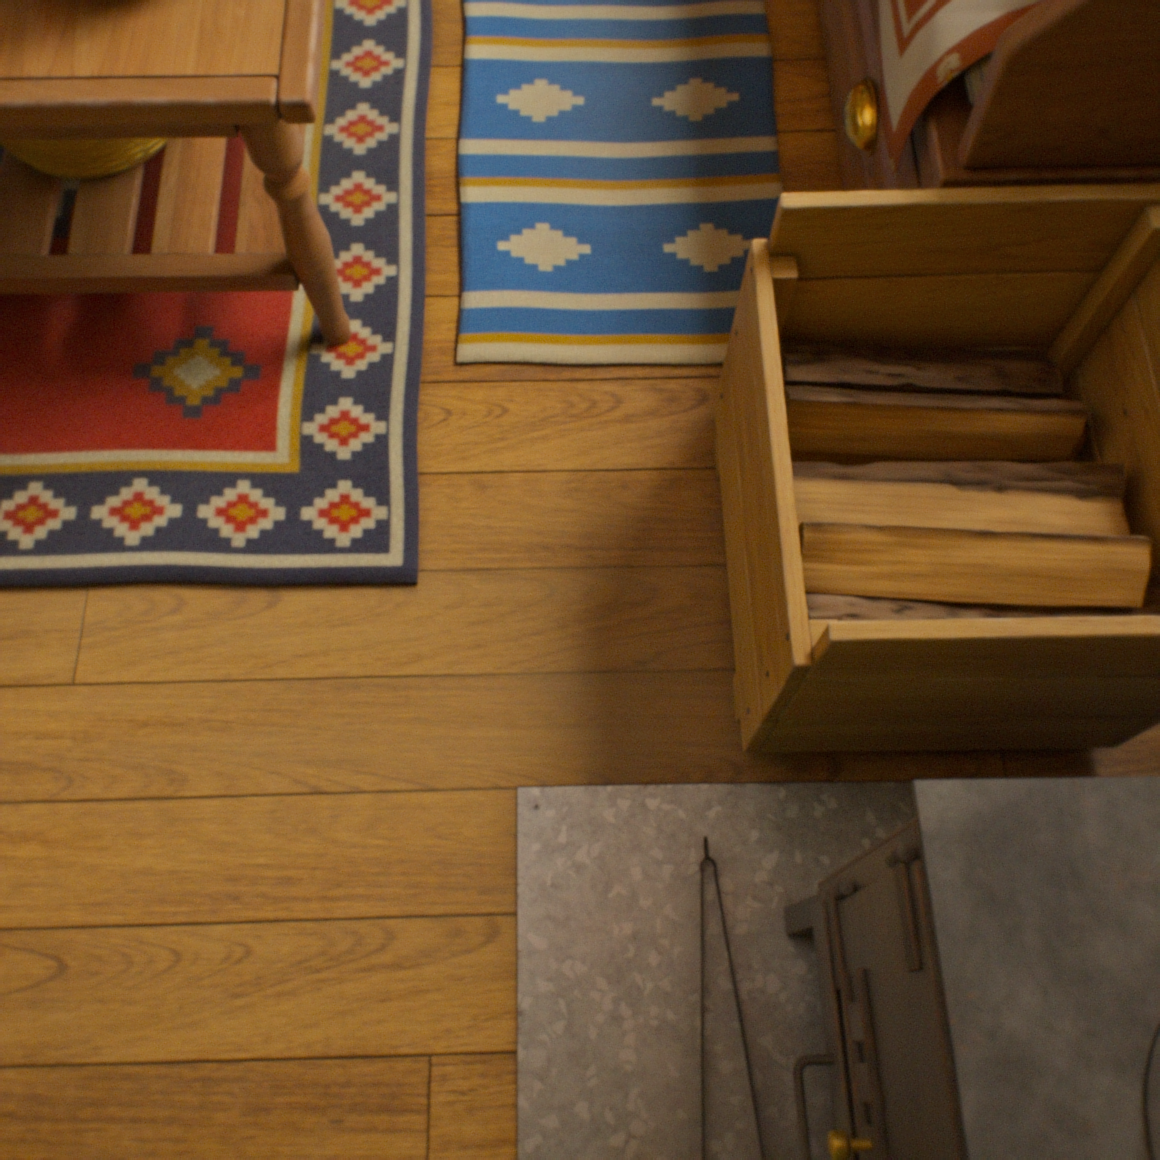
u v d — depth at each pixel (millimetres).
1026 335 1201
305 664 1245
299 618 1266
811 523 1000
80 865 1164
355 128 1522
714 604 1271
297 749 1209
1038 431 1140
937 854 665
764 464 1017
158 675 1241
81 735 1216
